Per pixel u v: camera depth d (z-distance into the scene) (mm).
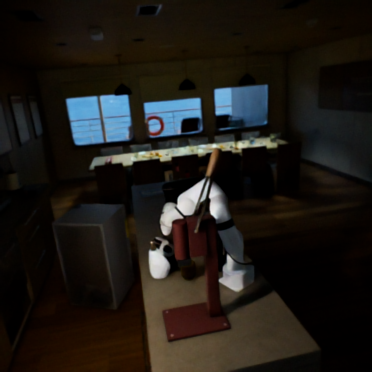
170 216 1409
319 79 6171
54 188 6661
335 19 3508
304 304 2681
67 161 6990
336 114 5857
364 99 5106
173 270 1698
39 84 6463
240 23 3268
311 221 4216
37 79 6431
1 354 2068
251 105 9894
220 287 1521
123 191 4904
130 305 2856
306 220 4258
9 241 2438
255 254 3525
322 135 6358
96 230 2580
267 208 4771
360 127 5303
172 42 4185
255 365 1089
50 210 3716
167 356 1153
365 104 5099
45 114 6641
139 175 4832
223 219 1321
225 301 1420
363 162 5341
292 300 2741
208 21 3029
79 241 2656
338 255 3366
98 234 2588
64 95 6590
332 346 2241
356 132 5410
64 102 6649
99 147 7036
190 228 1164
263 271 3196
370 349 2190
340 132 5813
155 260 1600
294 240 3757
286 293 2838
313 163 6798
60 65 5859
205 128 7370
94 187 6641
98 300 2806
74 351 2392
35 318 2791
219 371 1075
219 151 1117
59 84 6533
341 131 5783
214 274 1249
